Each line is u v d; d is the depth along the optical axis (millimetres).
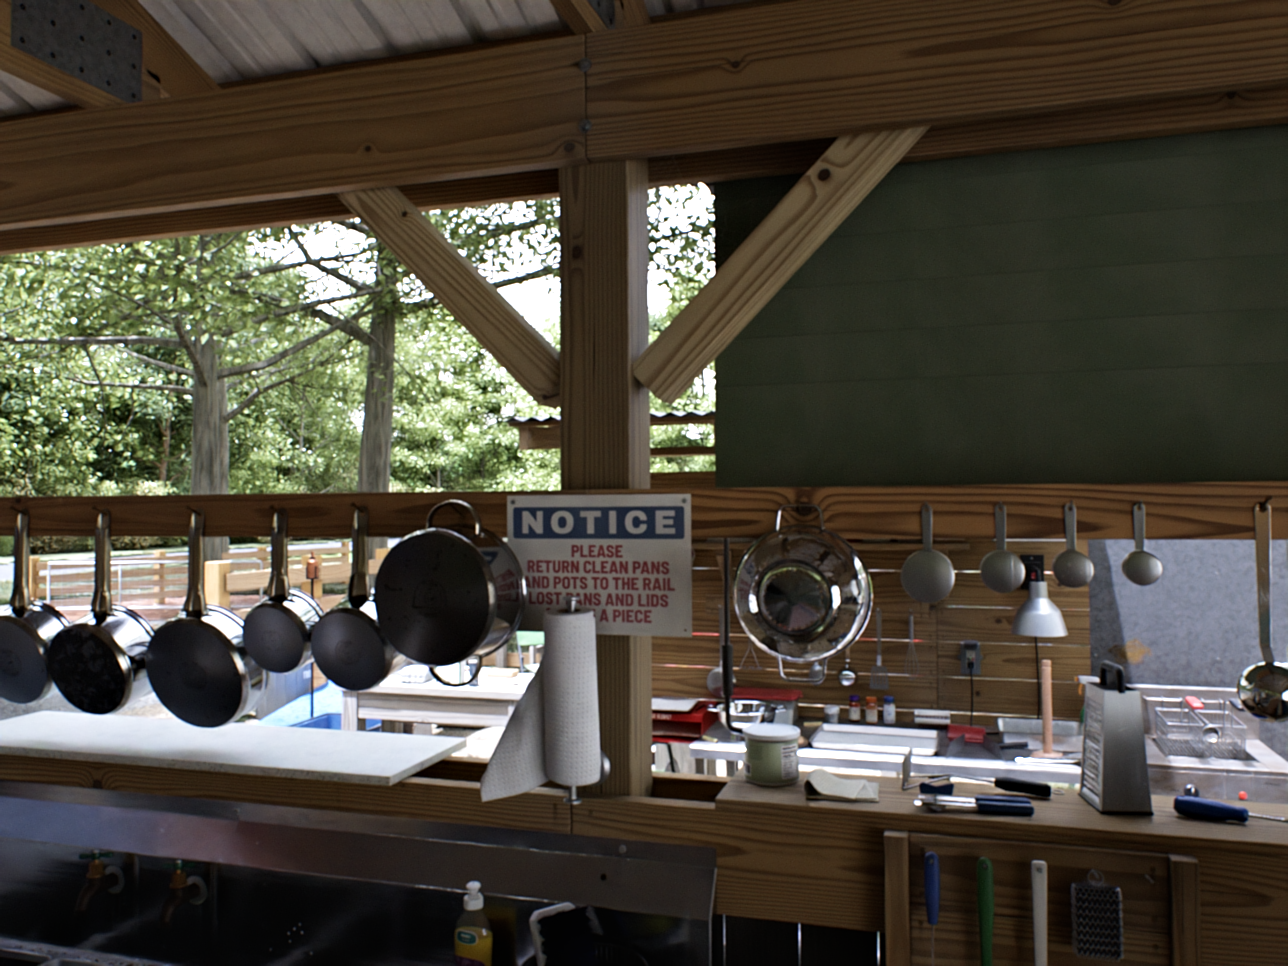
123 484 47083
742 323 1907
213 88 2566
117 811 2144
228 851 2022
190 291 11267
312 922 1945
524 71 1921
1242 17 1565
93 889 2021
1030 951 1595
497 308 1994
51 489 42246
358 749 2139
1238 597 3844
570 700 1741
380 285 16152
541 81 1910
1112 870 1564
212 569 8508
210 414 13790
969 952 1622
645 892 1772
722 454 2016
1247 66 1561
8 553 39554
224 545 22819
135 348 49260
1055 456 1835
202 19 2424
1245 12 1564
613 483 1886
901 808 1704
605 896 1785
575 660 1739
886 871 1645
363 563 1974
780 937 1889
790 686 4335
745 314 1878
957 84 1687
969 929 1623
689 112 1823
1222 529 1553
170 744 2196
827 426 1957
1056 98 1641
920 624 4185
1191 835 1556
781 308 1993
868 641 4244
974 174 1898
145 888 2062
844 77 1743
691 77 1824
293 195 2094
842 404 1950
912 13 1712
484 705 4971
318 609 2047
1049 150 1860
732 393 2014
